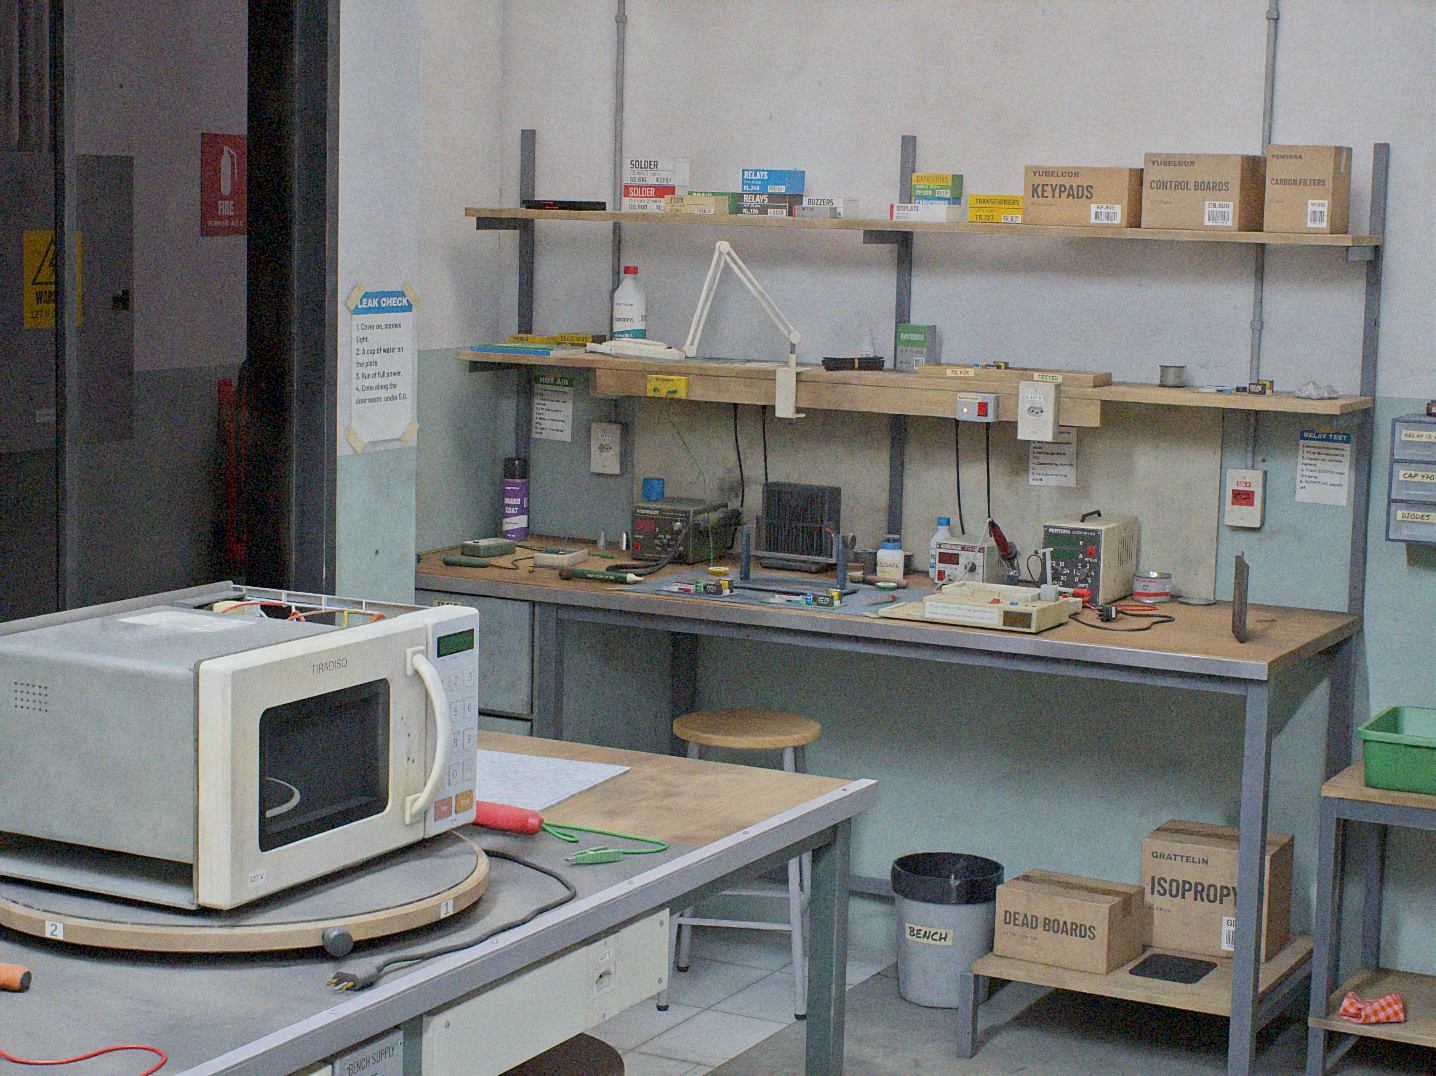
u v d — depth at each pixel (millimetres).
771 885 6183
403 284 3860
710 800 3492
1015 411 5490
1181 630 5211
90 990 2604
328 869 2809
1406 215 5363
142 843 2727
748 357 6074
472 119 6203
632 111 6147
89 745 2746
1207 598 5592
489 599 5670
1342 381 5456
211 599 3107
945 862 5807
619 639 5947
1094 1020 5589
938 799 5966
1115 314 5664
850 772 6060
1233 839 5448
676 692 6179
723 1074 5189
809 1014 3631
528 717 5679
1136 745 5739
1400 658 5458
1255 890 4971
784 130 5975
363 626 2881
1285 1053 5405
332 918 2718
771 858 3425
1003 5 5709
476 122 6219
